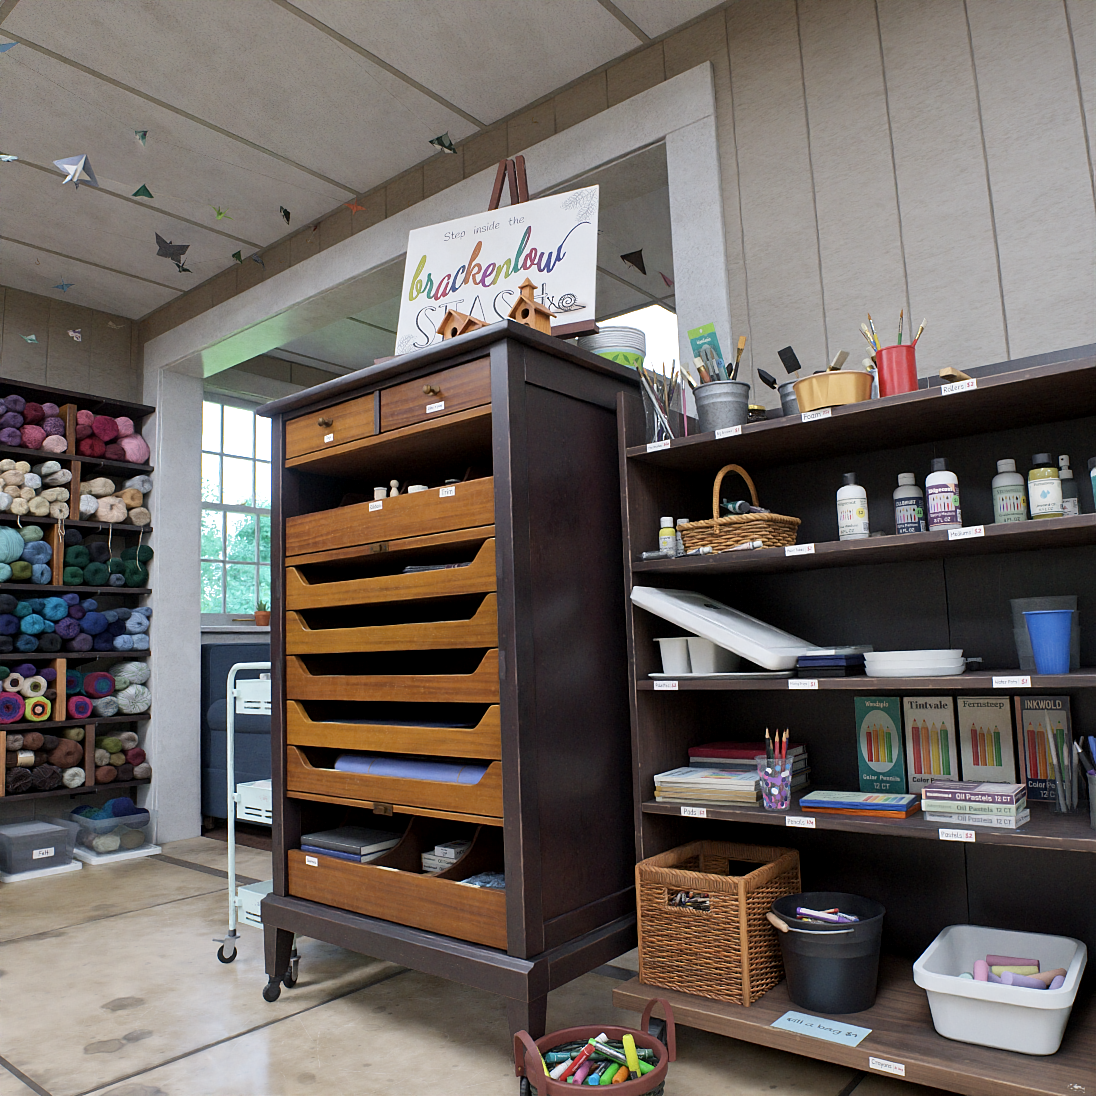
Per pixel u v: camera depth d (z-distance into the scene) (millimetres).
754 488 1882
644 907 1706
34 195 2990
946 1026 1382
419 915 1728
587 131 2466
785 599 1991
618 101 2430
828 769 1901
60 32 2203
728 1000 1581
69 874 3232
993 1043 1339
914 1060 1321
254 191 3054
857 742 1811
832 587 1924
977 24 1828
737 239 2167
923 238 1879
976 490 1748
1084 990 1539
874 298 1940
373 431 1913
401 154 2864
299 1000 1991
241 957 2292
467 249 2115
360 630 1896
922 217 1883
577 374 1834
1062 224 1706
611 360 1896
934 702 1719
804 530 1973
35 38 2218
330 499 2241
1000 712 1646
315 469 2156
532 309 1780
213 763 4028
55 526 3578
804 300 2046
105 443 4008
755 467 2016
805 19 2085
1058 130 1718
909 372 1549
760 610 2028
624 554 1843
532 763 1604
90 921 2639
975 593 1737
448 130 2740
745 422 1781
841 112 2014
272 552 2103
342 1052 1717
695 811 1700
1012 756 1627
